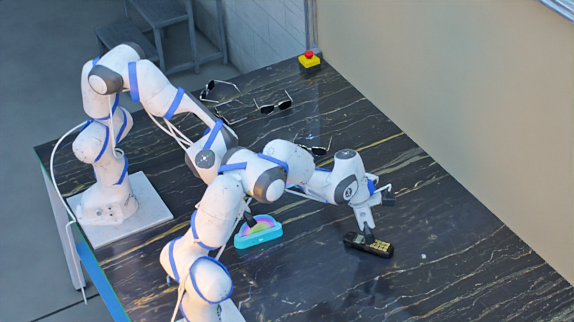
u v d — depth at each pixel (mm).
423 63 3534
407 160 3710
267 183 2709
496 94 3183
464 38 3239
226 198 2708
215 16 5725
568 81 2830
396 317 3100
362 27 3863
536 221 3227
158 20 5398
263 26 5111
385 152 3755
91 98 3187
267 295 3204
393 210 3494
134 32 5699
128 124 3385
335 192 3044
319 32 4237
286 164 2790
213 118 3130
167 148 3847
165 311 3172
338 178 3057
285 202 3559
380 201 3211
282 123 3935
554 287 3164
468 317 3084
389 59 3753
